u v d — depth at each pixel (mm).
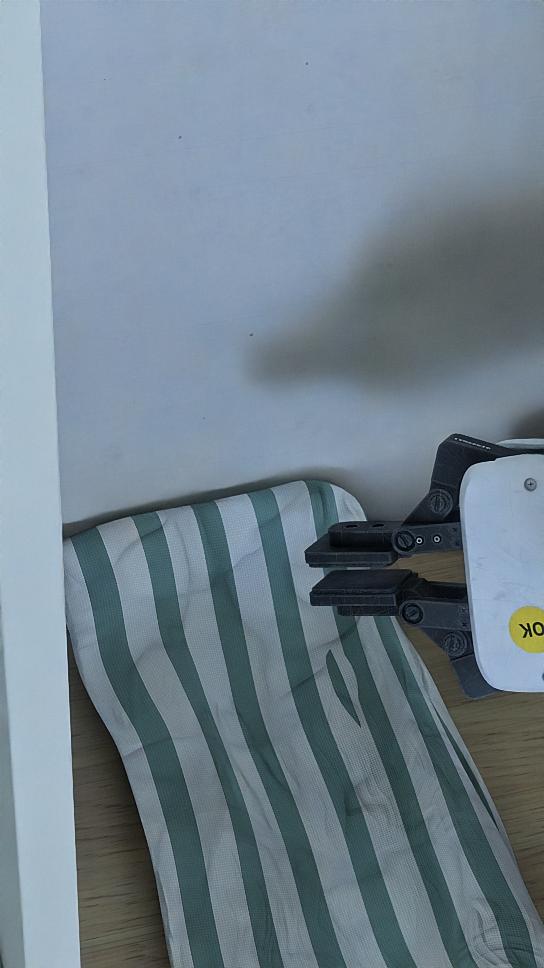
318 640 1153
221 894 1029
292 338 1136
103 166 1037
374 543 1007
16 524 589
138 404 1135
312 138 1060
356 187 1086
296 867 1053
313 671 1140
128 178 1045
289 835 1066
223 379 1141
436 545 991
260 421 1166
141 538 1164
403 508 1238
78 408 1126
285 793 1084
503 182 1110
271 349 1137
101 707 1105
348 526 1021
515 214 1125
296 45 1024
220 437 1166
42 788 659
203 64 1016
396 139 1074
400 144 1077
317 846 1063
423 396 1188
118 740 1084
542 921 1050
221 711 1113
